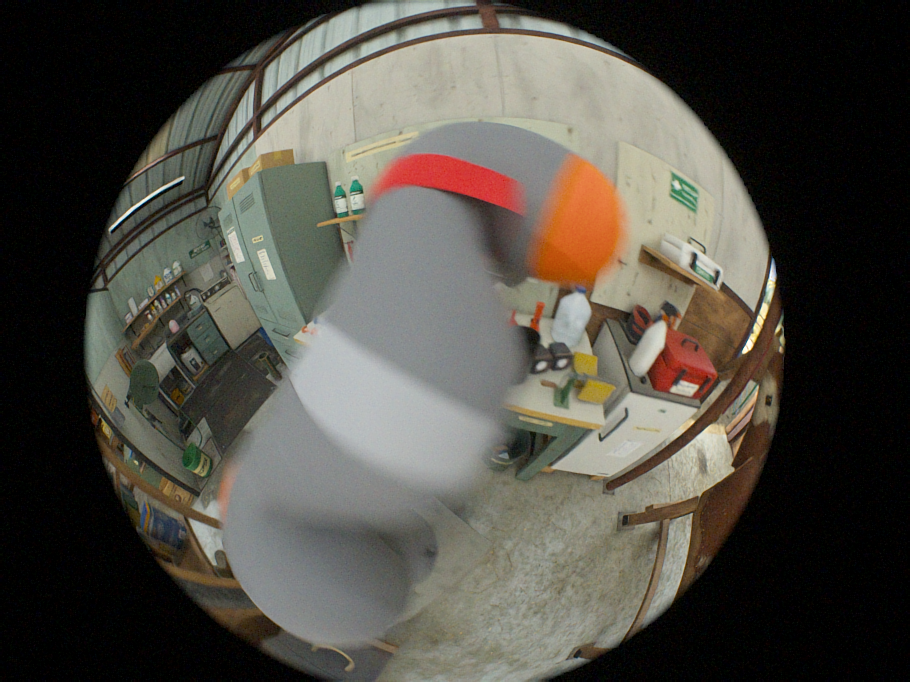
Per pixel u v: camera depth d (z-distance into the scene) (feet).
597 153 1.375
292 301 3.393
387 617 0.214
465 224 0.321
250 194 2.006
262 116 1.896
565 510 3.078
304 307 3.586
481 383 0.257
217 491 2.947
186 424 4.093
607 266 0.406
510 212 0.359
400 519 0.256
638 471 2.322
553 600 1.498
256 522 0.259
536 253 0.435
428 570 0.948
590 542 2.310
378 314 0.243
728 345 1.270
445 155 0.320
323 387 0.235
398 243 0.273
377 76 1.321
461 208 0.326
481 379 0.257
